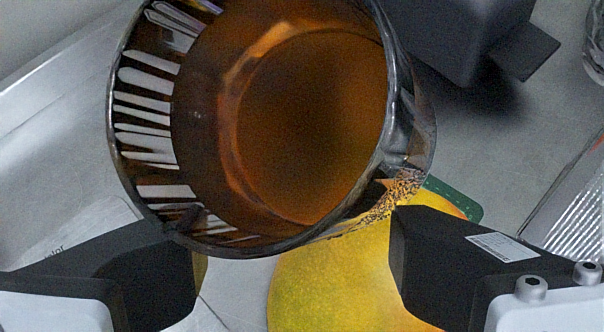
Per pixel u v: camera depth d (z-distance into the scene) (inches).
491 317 2.42
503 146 17.51
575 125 18.00
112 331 2.46
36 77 17.91
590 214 12.35
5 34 17.05
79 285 2.56
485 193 16.44
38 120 18.78
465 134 17.85
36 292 2.44
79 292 2.49
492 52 17.68
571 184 12.35
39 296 2.40
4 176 17.27
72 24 19.18
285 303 10.99
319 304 10.49
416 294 4.55
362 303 10.25
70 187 16.94
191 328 13.42
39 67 17.77
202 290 14.80
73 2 18.55
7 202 16.61
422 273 4.45
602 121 12.54
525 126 18.01
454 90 19.05
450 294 4.27
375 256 10.46
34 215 16.30
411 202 11.22
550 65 19.83
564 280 2.56
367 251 10.53
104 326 2.35
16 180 17.15
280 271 11.56
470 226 4.56
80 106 19.10
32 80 17.84
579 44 20.63
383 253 10.46
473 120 18.20
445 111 18.46
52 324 2.29
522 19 18.31
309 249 11.17
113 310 2.50
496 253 3.85
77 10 18.94
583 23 21.49
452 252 4.18
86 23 19.67
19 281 2.54
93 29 18.78
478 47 17.00
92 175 17.21
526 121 18.14
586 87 19.13
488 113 18.38
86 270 3.58
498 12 16.20
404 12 18.65
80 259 3.78
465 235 4.33
